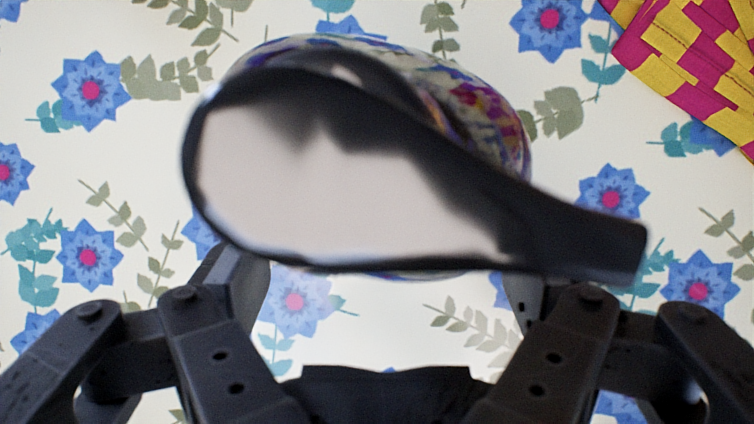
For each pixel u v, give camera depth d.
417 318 0.292
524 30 0.269
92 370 0.103
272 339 0.300
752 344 0.281
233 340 0.087
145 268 0.301
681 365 0.093
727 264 0.276
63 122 0.294
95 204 0.298
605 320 0.099
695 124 0.269
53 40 0.288
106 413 0.104
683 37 0.254
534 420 0.069
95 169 0.296
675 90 0.260
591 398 0.091
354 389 0.084
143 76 0.287
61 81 0.291
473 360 0.293
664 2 0.252
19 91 0.293
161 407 0.311
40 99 0.293
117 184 0.296
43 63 0.290
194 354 0.084
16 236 0.304
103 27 0.285
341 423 0.077
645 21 0.255
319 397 0.082
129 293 0.303
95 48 0.287
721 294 0.278
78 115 0.292
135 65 0.286
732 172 0.270
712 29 0.251
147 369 0.106
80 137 0.294
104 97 0.290
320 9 0.275
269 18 0.278
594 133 0.273
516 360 0.081
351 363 0.299
